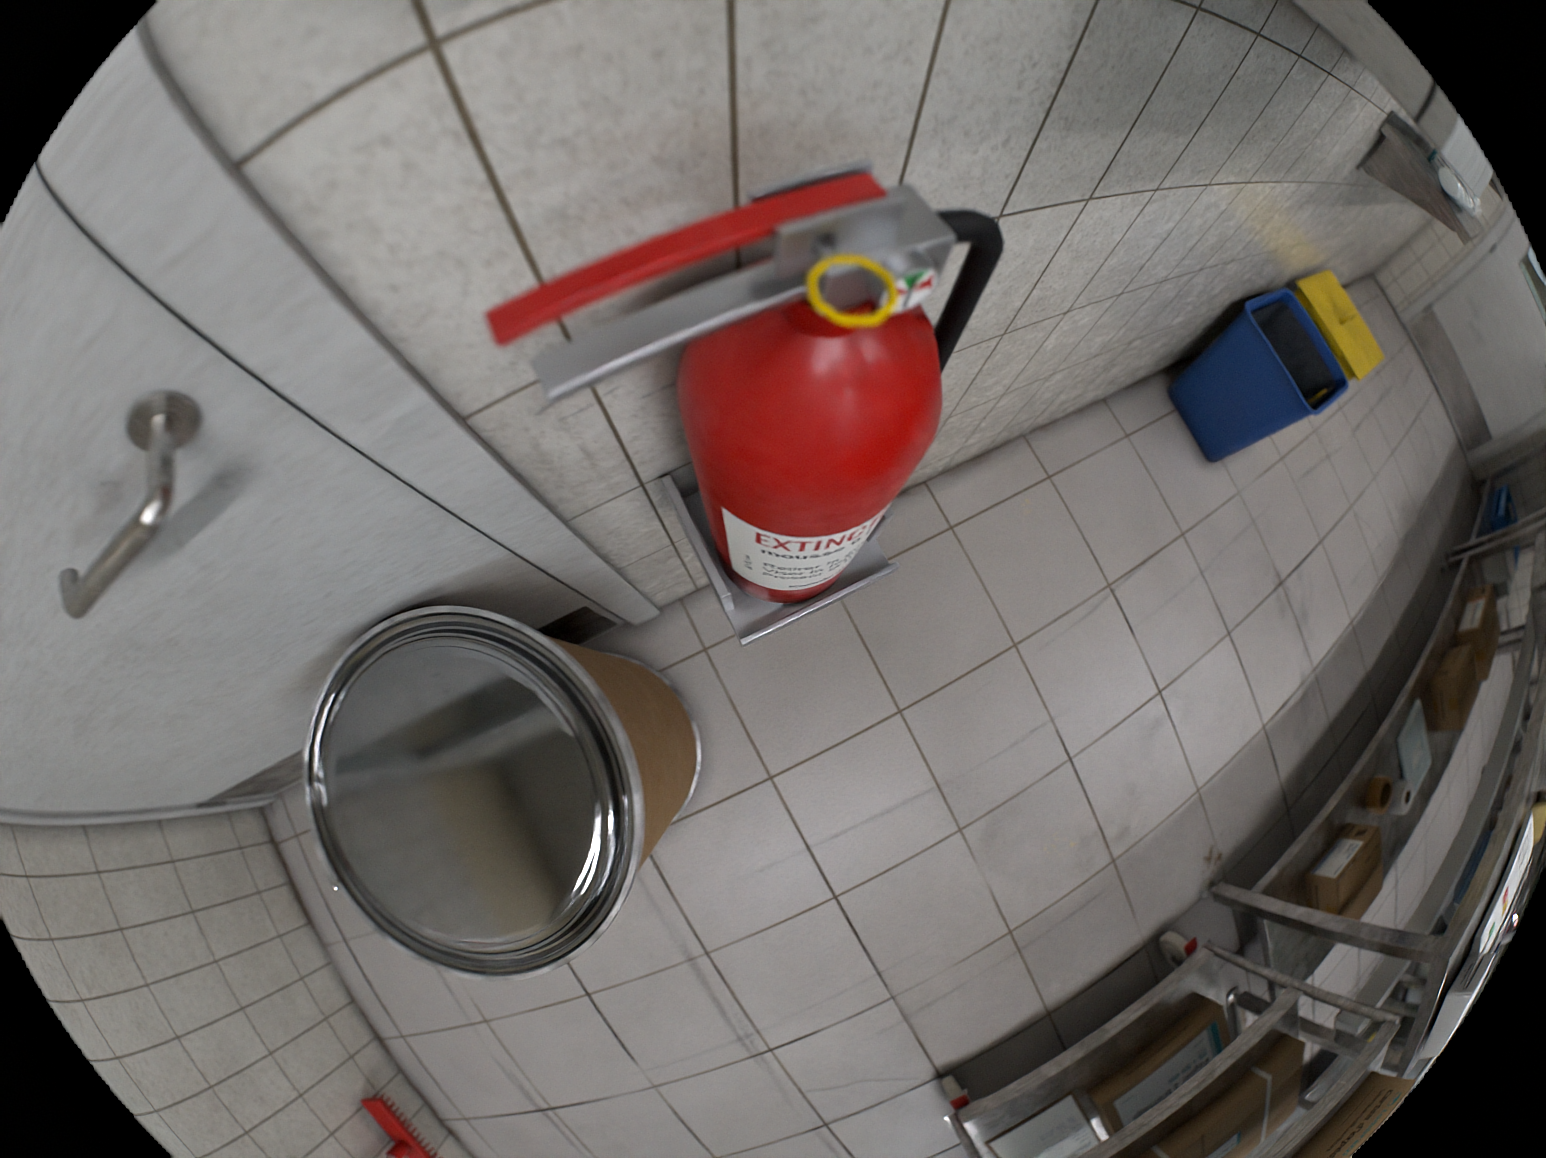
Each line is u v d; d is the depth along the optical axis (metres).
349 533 0.408
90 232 0.080
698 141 0.243
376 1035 0.979
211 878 0.798
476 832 0.527
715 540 0.563
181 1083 0.298
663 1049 1.021
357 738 0.542
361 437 0.304
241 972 0.713
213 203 0.120
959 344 0.644
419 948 0.499
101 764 0.415
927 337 0.292
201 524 0.281
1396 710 0.993
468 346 0.305
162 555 0.272
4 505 0.113
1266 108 0.304
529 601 0.795
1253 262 0.782
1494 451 1.172
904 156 0.308
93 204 0.067
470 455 0.389
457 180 0.199
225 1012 0.584
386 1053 0.960
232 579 0.353
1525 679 0.609
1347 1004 0.416
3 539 0.123
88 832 0.485
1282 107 0.300
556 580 0.771
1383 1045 0.234
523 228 0.247
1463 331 1.136
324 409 0.264
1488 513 1.155
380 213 0.191
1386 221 0.822
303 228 0.171
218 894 0.792
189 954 0.596
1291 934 0.868
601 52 0.171
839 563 0.519
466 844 0.523
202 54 0.061
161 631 0.334
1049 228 0.456
